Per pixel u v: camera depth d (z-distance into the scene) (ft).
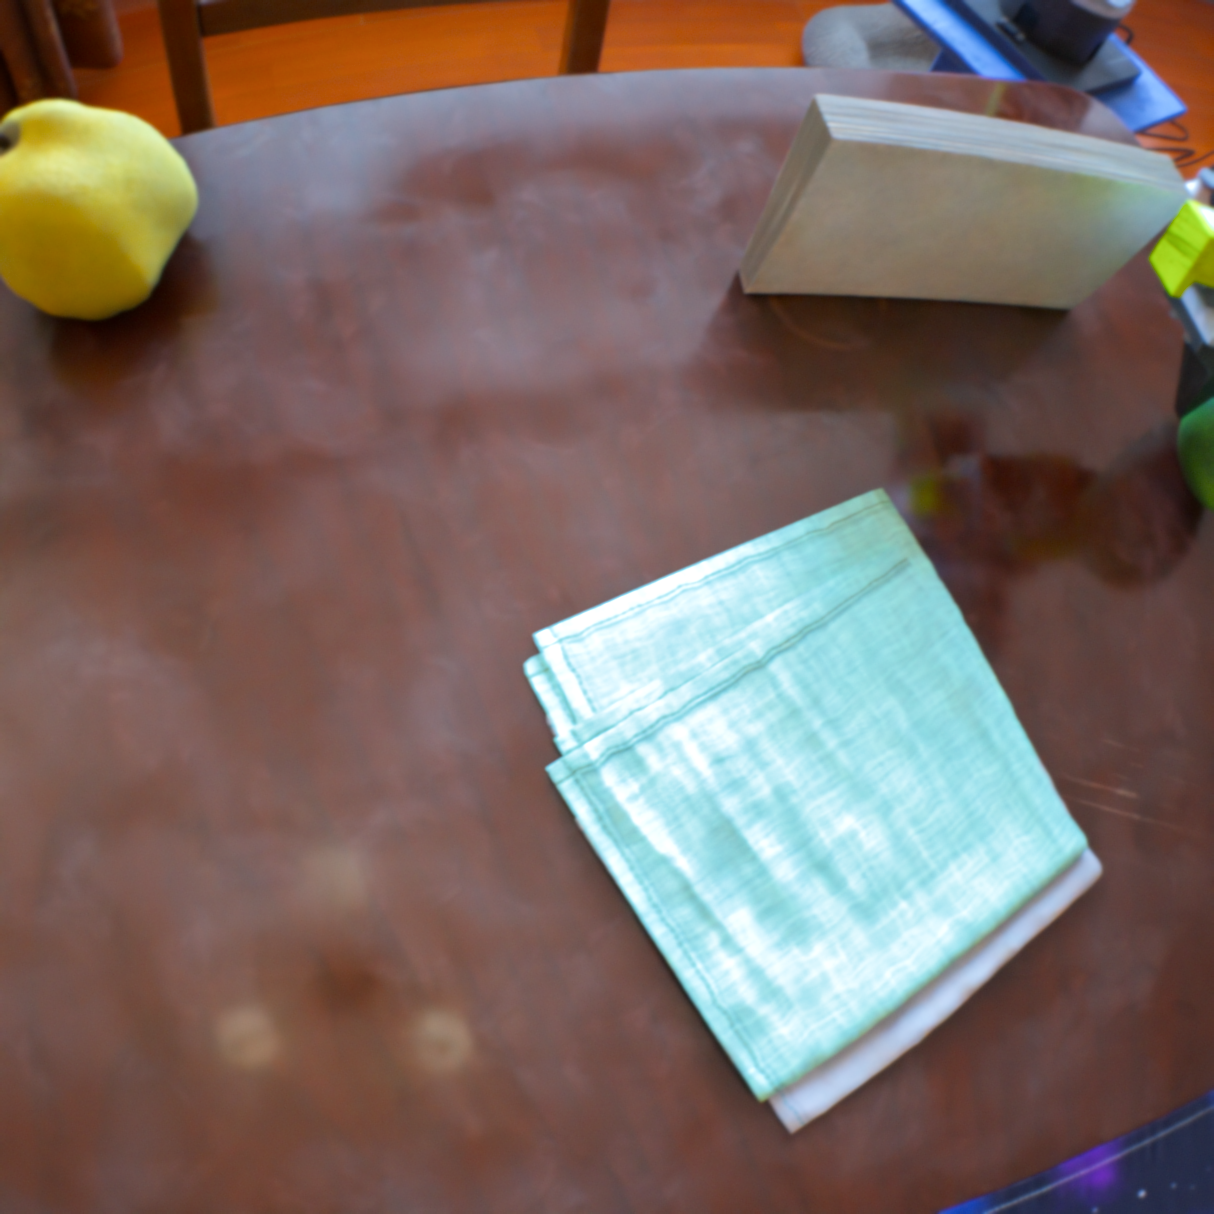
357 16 4.563
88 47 3.881
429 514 1.178
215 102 4.259
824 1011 1.049
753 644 1.170
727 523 1.237
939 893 1.109
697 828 1.093
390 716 1.102
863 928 1.088
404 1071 0.990
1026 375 1.395
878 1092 1.060
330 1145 0.950
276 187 1.281
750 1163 1.015
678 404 1.275
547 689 1.132
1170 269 1.035
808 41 4.696
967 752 1.169
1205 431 1.230
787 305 1.352
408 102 1.362
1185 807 1.235
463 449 1.208
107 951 0.968
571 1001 1.043
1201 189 4.159
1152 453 1.402
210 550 1.121
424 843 1.068
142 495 1.125
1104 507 1.351
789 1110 1.026
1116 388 1.426
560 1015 1.036
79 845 0.996
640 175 1.381
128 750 1.038
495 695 1.129
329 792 1.066
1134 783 1.231
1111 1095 1.097
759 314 1.339
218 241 1.242
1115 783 1.226
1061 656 1.266
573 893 1.079
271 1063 0.967
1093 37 2.028
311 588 1.129
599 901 1.080
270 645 1.102
